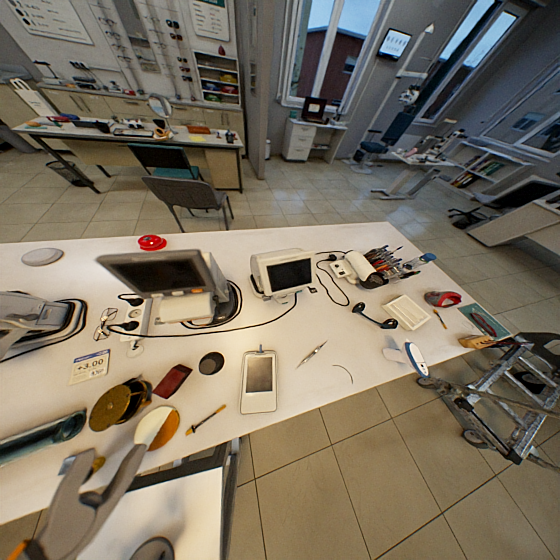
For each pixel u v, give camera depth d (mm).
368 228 1066
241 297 638
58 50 1904
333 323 626
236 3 1863
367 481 834
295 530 719
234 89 2498
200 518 380
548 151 2720
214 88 2346
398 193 3193
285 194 2590
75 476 256
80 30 1814
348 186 3095
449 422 1030
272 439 884
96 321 527
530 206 1957
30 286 568
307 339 576
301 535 713
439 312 721
